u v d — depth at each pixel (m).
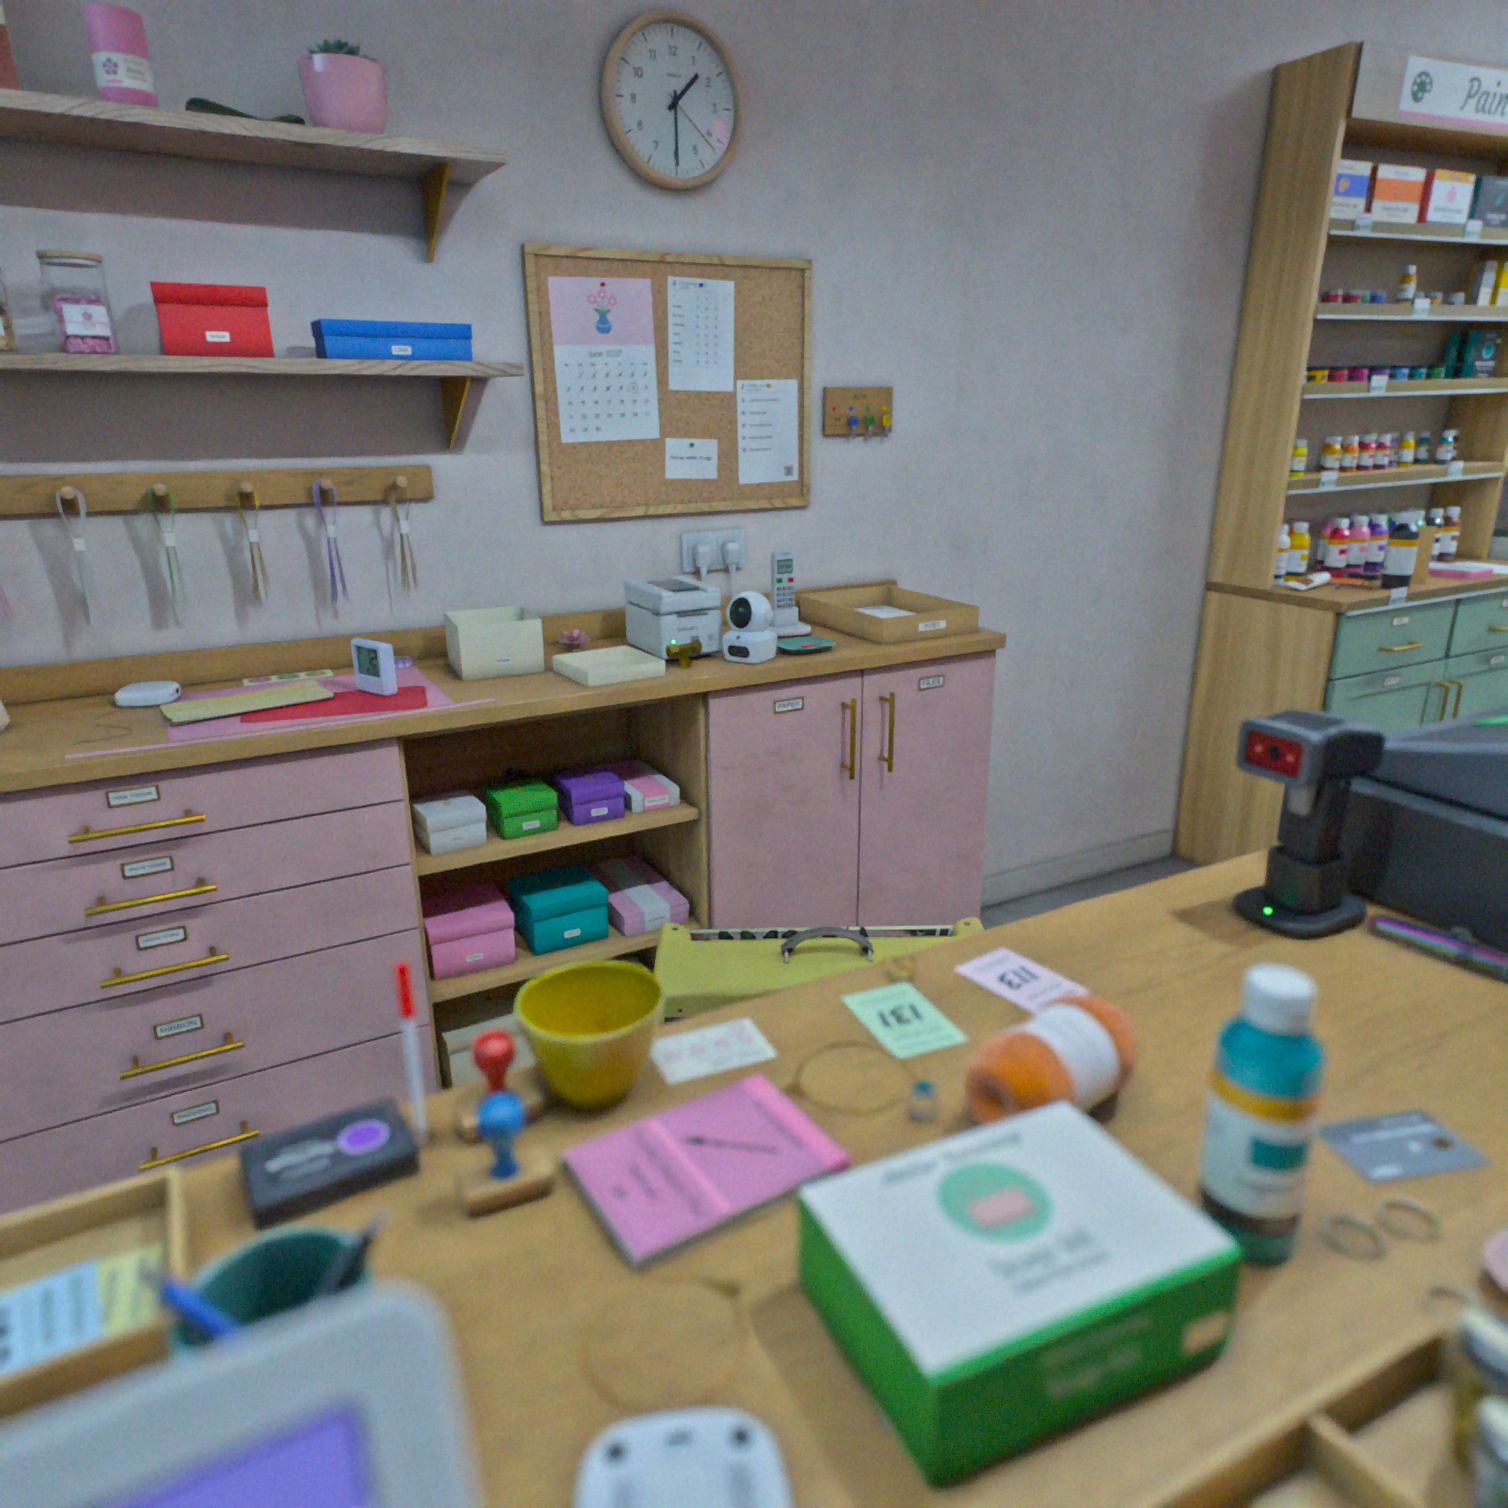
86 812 1.577
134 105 1.534
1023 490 2.746
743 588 2.438
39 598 1.818
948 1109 0.739
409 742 2.160
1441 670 3.095
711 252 2.197
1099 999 0.742
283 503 1.933
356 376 1.907
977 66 2.368
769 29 2.135
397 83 1.863
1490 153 3.131
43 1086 1.652
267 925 1.742
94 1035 1.665
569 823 2.047
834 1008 0.861
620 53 1.975
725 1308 0.582
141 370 1.616
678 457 2.266
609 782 2.049
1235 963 0.926
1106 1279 0.522
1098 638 3.015
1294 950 0.947
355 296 1.916
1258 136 2.794
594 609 2.282
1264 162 2.816
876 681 2.190
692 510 2.308
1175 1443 0.509
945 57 2.327
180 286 1.636
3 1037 1.608
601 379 2.146
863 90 2.259
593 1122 0.730
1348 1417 0.508
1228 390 2.990
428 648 2.123
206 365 1.651
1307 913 0.980
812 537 2.488
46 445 1.768
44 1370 0.524
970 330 2.541
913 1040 0.816
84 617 1.854
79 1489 0.254
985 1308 0.506
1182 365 2.885
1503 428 3.325
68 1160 1.698
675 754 2.174
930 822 2.365
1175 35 2.590
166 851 1.641
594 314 2.106
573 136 2.016
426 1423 0.282
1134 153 2.626
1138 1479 0.493
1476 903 0.951
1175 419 2.927
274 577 1.974
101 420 1.792
